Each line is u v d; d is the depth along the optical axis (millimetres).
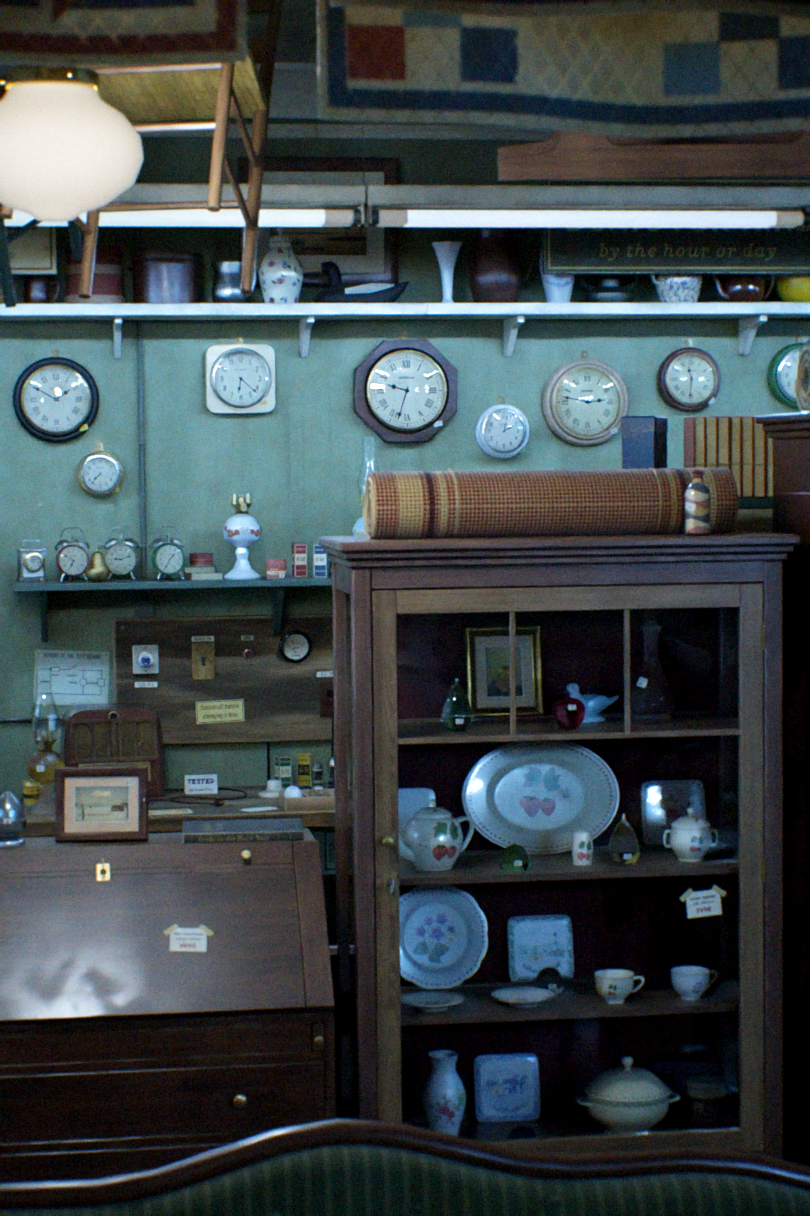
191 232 7283
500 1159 3365
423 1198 3310
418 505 4946
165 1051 4731
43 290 7036
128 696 7320
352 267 7336
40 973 4740
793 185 7181
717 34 2861
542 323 7452
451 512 4963
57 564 7152
